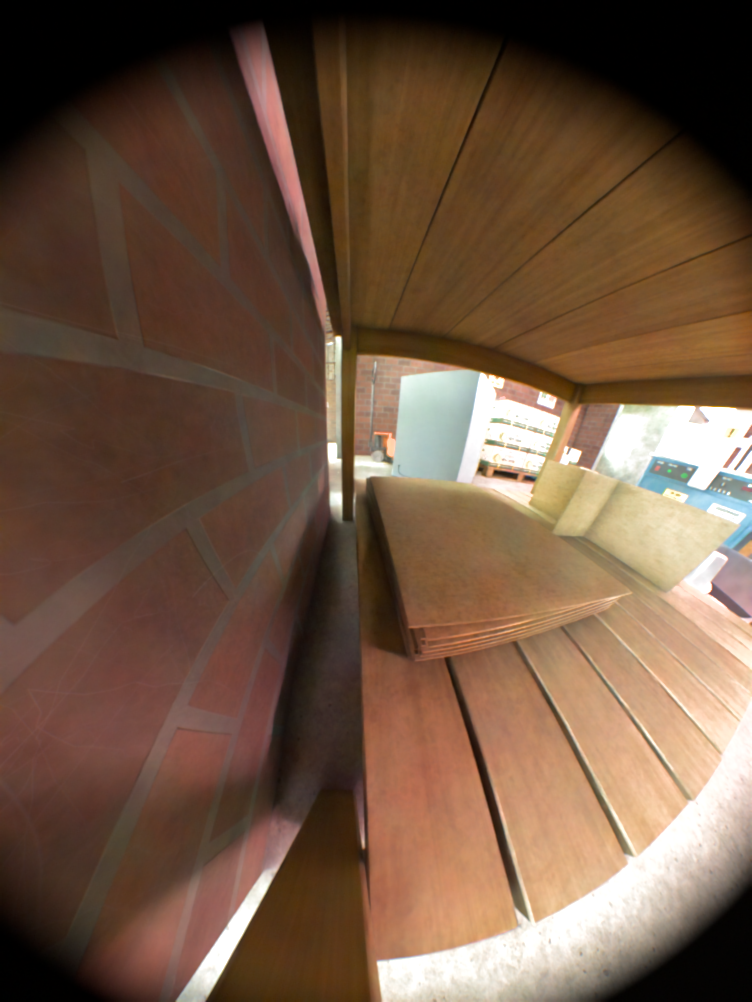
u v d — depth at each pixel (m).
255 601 0.180
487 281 0.185
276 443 0.223
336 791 0.147
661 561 0.191
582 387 0.427
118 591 0.051
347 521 0.833
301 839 0.059
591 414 1.967
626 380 0.275
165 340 0.054
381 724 0.116
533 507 0.578
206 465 0.106
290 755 0.186
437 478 1.284
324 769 0.175
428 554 0.223
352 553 0.631
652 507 0.209
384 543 0.298
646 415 1.461
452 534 0.267
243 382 0.130
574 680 0.116
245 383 0.134
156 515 0.072
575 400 0.463
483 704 0.120
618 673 0.105
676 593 0.169
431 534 0.265
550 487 0.502
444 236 0.123
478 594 0.165
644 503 0.225
